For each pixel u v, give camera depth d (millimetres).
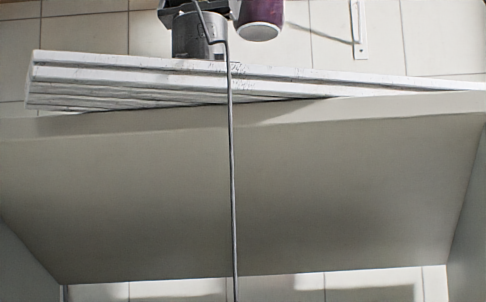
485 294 1418
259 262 1846
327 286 1959
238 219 1647
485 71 2059
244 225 1672
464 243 1619
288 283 1965
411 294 1945
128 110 1359
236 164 1450
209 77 1318
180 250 1774
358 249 1801
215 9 1369
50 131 1357
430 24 2094
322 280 1963
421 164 1472
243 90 1324
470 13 2096
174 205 1583
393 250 1813
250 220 1653
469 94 1336
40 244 1726
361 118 1336
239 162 1444
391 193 1569
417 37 2088
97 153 1401
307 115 1342
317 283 1962
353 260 1855
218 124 1345
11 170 1443
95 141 1367
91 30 2135
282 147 1404
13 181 1479
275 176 1494
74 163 1429
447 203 1615
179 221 1646
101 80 1288
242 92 1329
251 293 1964
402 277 1955
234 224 1228
